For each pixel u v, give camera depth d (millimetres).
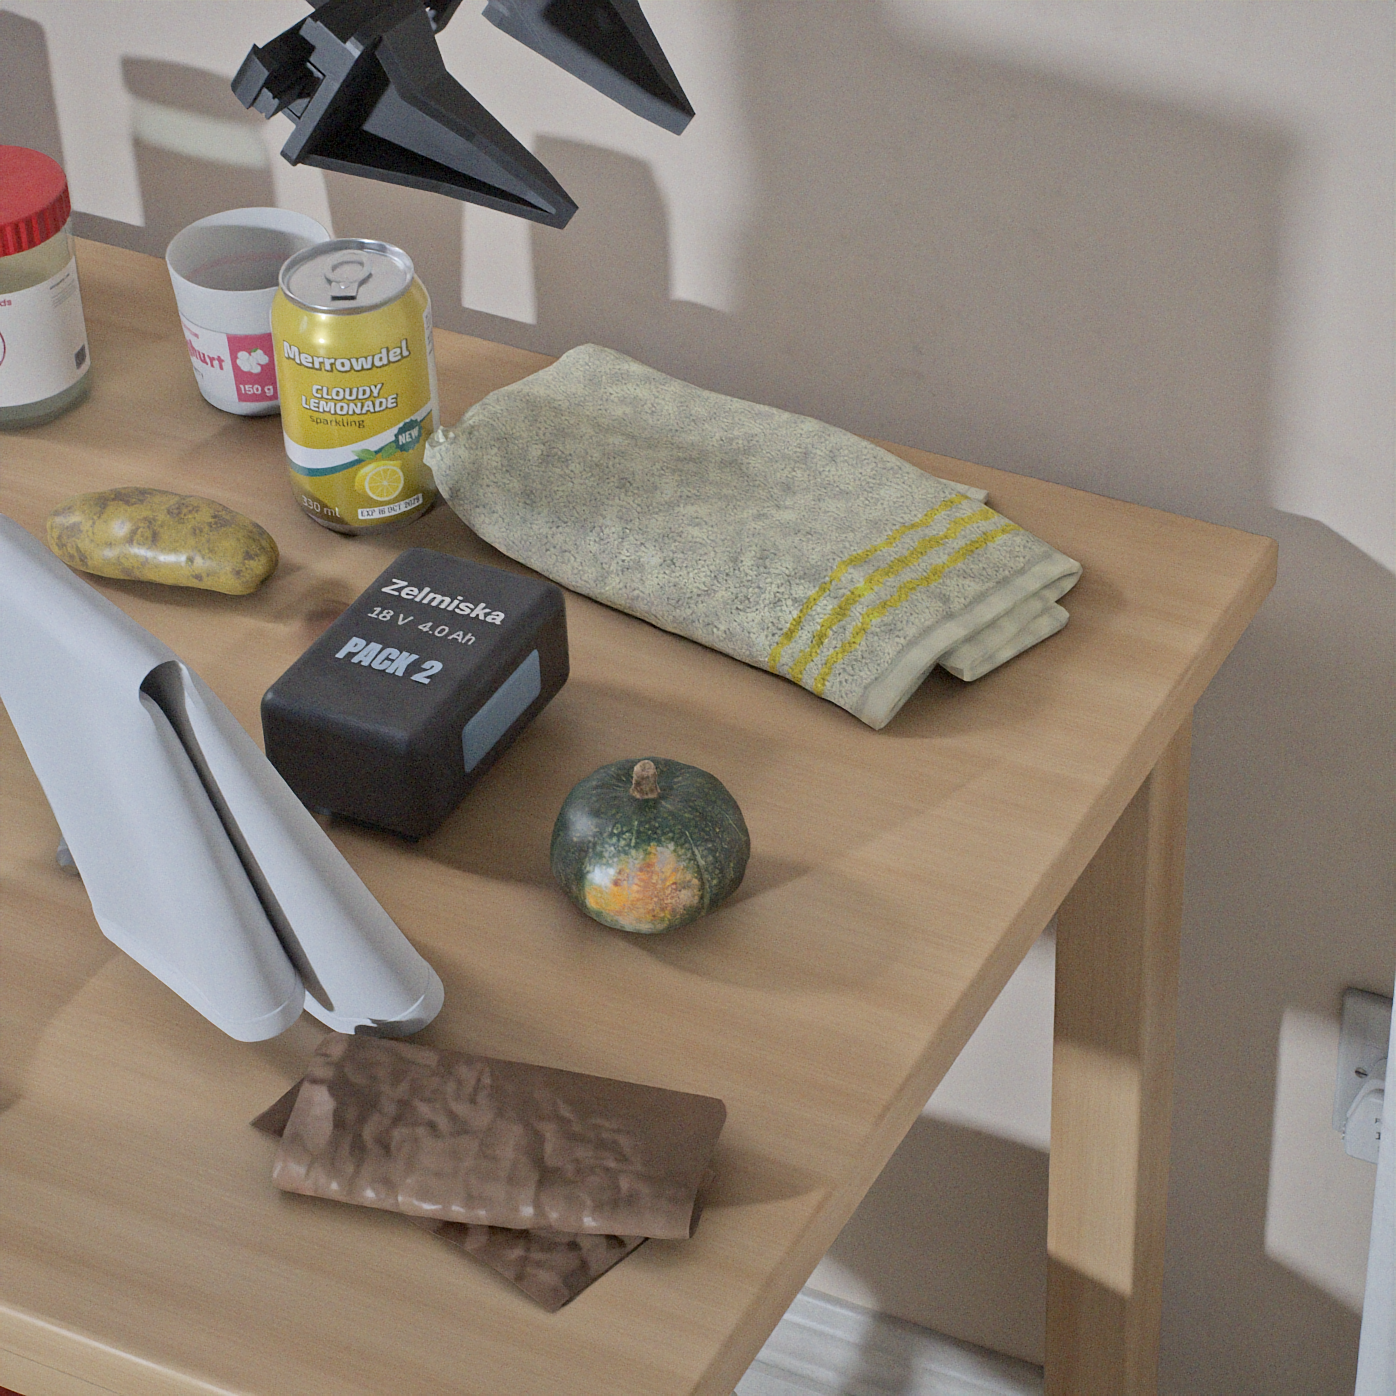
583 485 1654
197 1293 1341
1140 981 1754
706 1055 1426
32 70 1883
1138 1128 1808
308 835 1342
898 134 1672
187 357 1805
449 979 1463
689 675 1604
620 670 1608
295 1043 1438
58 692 1319
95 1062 1434
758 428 1685
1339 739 1748
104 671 1261
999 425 1736
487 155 1182
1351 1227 1915
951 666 1581
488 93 1762
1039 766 1551
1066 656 1606
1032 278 1683
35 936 1490
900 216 1696
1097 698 1584
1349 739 1745
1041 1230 2019
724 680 1601
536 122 1759
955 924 1478
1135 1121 1806
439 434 1664
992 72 1633
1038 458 1736
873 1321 2111
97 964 1476
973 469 1714
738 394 1795
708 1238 1354
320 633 1635
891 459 1658
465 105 1179
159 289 1852
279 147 1838
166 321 1830
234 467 1733
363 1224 1364
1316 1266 1942
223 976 1377
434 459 1661
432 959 1472
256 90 1157
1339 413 1649
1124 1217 1845
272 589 1661
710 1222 1360
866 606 1584
